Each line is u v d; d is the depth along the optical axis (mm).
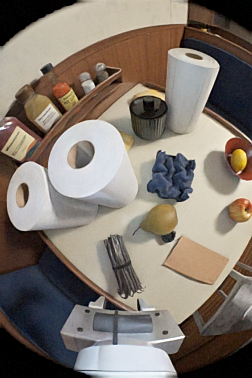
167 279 325
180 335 60
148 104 297
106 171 165
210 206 358
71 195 164
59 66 196
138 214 377
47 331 229
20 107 192
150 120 310
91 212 349
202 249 330
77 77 268
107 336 61
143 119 310
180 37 374
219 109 718
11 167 265
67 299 539
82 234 380
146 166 404
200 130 413
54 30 92
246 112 573
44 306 373
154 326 80
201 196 367
